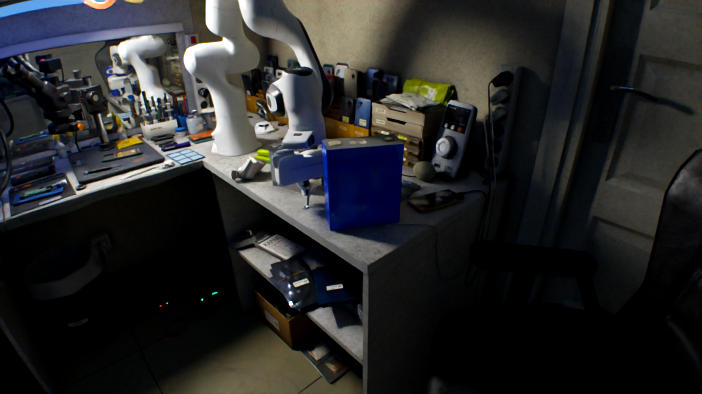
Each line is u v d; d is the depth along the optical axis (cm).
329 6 144.1
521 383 76.6
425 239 87.1
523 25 93.8
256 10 85.7
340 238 83.0
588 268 83.4
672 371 64.0
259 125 157.9
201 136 147.9
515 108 103.4
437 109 117.4
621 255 99.9
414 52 122.6
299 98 83.6
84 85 123.3
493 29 100.3
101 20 131.2
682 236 65.7
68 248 141.4
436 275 98.6
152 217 175.8
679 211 66.1
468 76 111.2
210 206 196.0
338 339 100.6
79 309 129.9
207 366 137.4
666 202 68.6
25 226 137.0
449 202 96.1
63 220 147.4
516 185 111.9
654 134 84.2
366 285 77.6
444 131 110.3
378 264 76.7
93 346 139.4
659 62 78.5
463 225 99.3
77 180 113.9
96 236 157.6
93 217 156.1
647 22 76.7
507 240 120.8
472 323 89.9
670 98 78.9
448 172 109.9
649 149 86.2
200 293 154.5
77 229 152.7
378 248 79.4
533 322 87.6
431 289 99.5
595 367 78.3
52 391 116.2
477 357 82.6
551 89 93.2
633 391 72.0
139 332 151.3
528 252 89.2
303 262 126.7
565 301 118.2
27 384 122.9
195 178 184.6
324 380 132.6
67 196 102.9
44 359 126.8
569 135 94.8
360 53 140.8
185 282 159.9
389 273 81.1
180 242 190.9
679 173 66.6
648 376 71.3
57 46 122.7
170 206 180.4
